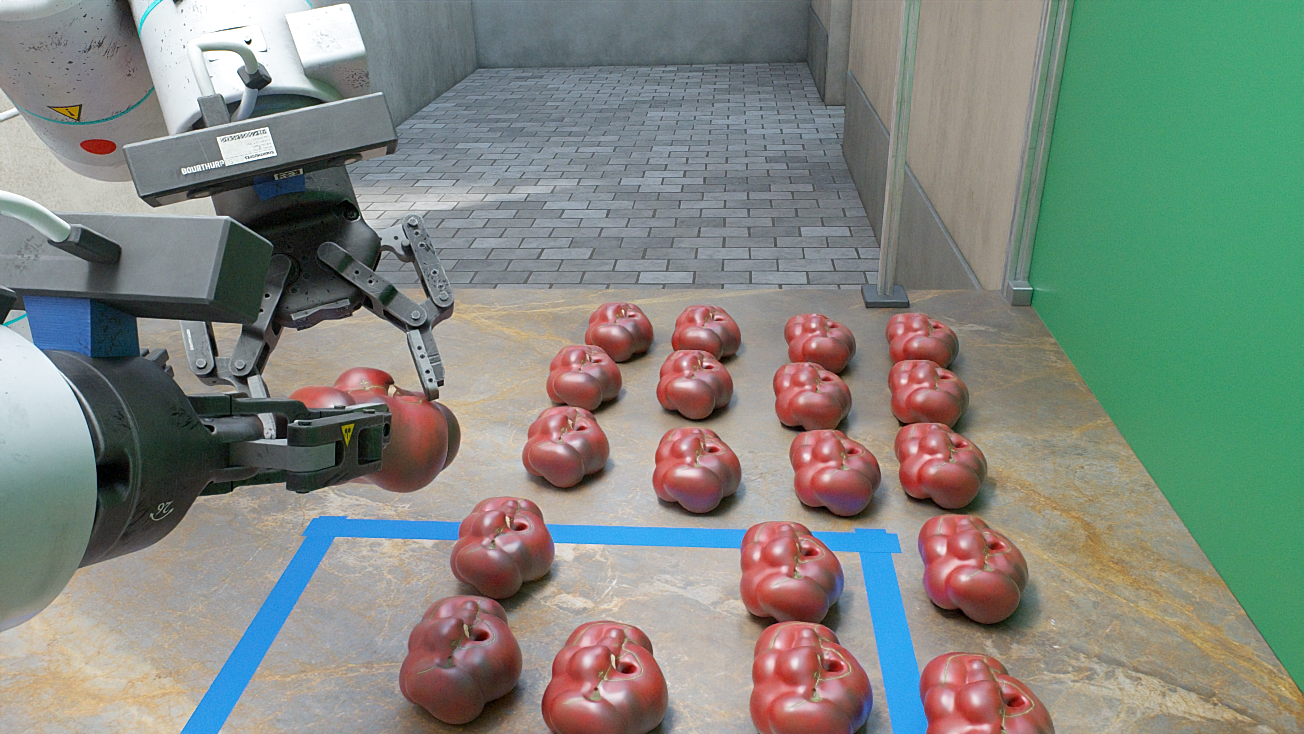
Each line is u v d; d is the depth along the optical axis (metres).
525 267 3.550
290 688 0.719
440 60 6.638
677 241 3.758
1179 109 0.880
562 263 3.579
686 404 1.037
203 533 0.899
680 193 4.346
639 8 7.312
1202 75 0.837
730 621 0.769
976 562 0.745
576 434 0.942
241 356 0.493
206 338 0.491
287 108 0.518
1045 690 0.693
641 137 5.340
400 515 0.915
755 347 1.222
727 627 0.763
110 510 0.295
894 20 3.402
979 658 0.656
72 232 0.290
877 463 0.902
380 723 0.685
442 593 0.811
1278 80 0.720
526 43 7.503
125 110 0.595
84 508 0.269
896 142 1.232
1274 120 0.725
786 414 1.012
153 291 0.300
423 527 0.896
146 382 0.320
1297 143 0.695
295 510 0.928
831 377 1.037
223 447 0.342
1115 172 1.027
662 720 0.680
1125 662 0.715
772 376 1.148
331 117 0.464
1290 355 0.701
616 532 0.879
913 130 3.021
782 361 1.184
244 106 0.494
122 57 0.558
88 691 0.722
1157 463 0.919
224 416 0.368
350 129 0.467
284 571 0.844
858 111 4.255
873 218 3.767
